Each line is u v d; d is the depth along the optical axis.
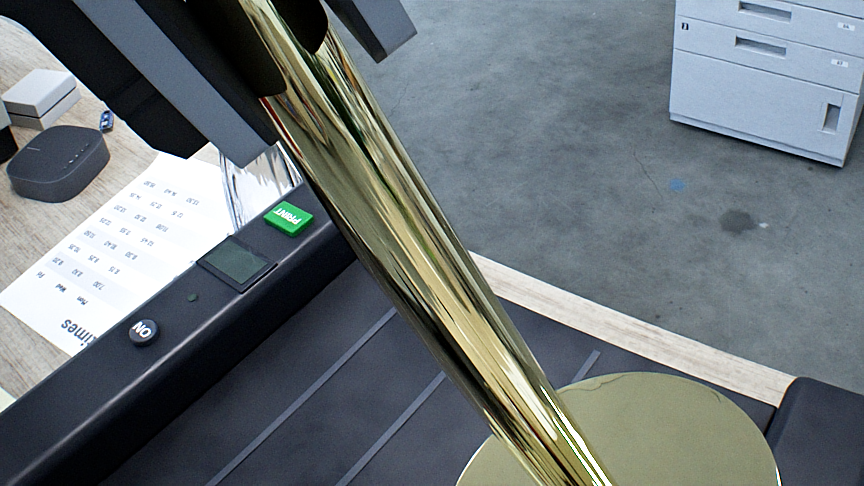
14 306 0.648
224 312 0.363
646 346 0.590
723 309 1.768
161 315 0.359
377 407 0.344
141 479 0.303
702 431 0.192
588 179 2.272
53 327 0.625
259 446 0.324
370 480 0.307
